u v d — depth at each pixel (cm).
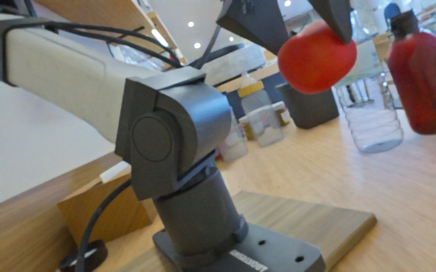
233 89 132.5
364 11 928.8
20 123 45.4
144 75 21.8
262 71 131.9
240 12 23.9
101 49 102.5
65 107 23.4
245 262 18.9
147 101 18.5
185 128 18.1
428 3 704.4
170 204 20.6
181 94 19.1
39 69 23.4
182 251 21.5
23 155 43.2
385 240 18.1
